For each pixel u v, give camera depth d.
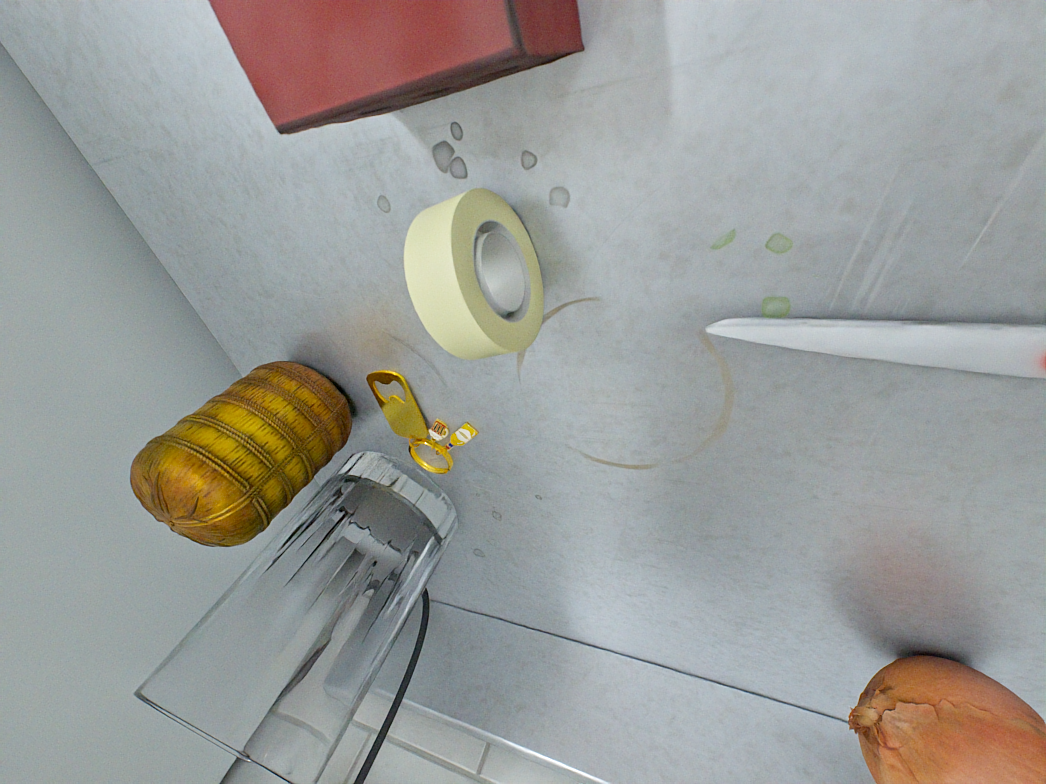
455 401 0.240
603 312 0.176
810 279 0.143
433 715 0.347
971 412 0.151
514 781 0.317
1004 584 0.187
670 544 0.249
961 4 0.100
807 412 0.171
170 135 0.199
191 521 0.200
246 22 0.105
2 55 0.220
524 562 0.320
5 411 0.224
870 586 0.214
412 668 0.344
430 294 0.131
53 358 0.238
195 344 0.300
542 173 0.152
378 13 0.094
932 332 0.134
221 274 0.244
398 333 0.224
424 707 0.350
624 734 0.310
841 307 0.145
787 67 0.115
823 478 0.187
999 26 0.100
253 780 0.353
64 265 0.241
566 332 0.188
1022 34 0.100
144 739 0.283
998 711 0.186
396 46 0.096
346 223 0.194
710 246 0.147
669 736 0.304
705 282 0.155
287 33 0.103
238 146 0.189
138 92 0.191
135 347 0.270
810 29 0.110
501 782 0.318
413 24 0.093
